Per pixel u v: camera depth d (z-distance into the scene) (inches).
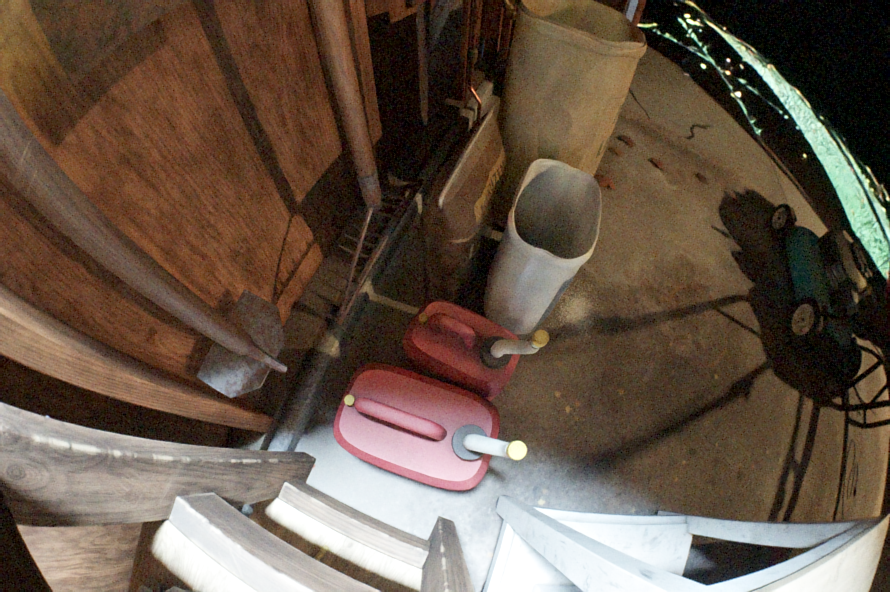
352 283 32.01
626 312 33.15
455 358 24.64
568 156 24.24
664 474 26.25
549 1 20.75
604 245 36.51
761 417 27.33
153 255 13.24
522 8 16.28
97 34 2.90
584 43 15.36
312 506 21.48
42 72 3.16
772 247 37.81
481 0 37.41
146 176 10.99
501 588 18.63
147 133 9.91
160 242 13.42
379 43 23.06
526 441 28.42
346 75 11.49
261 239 21.71
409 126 37.16
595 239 20.33
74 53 2.58
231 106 13.90
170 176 12.40
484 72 45.69
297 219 24.95
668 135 47.15
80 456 5.56
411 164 36.24
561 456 27.75
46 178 3.23
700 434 27.48
